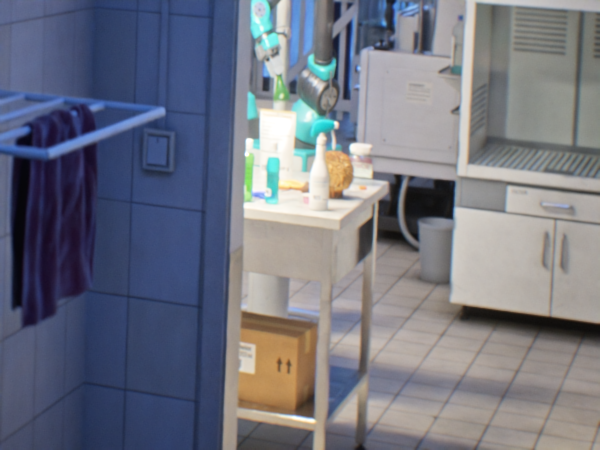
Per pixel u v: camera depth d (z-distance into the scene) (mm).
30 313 3280
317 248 6107
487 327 8408
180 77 4568
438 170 9997
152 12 4580
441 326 8382
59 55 4426
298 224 5864
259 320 6220
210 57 4534
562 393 7421
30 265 3267
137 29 4599
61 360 4572
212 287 4571
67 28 4464
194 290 4602
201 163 4567
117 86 4632
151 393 4669
